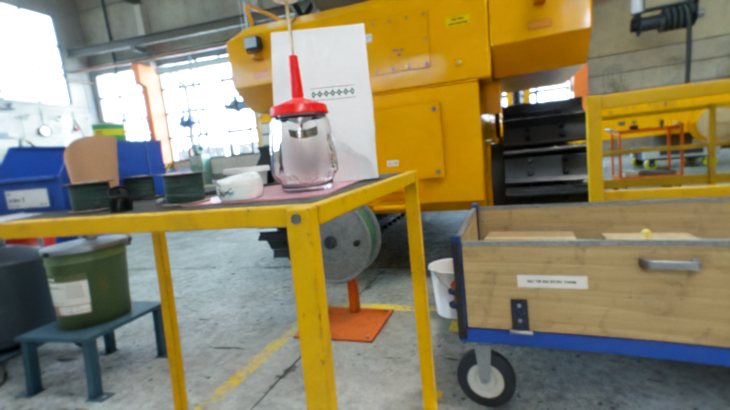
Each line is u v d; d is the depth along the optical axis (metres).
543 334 1.359
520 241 1.339
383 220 5.047
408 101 2.683
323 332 0.471
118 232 0.576
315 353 0.472
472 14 2.492
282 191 0.674
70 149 0.709
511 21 2.430
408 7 2.606
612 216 1.915
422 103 2.656
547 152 2.530
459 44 2.537
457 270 1.418
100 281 1.929
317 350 0.470
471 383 1.497
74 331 1.901
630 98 2.080
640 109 8.446
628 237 1.745
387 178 0.789
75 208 0.657
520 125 2.722
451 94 2.591
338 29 0.798
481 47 2.500
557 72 2.734
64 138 19.753
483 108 2.824
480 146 2.577
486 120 3.135
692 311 1.220
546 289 1.335
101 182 0.669
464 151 2.611
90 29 20.740
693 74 13.316
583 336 1.321
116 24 20.220
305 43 0.797
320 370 0.472
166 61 19.627
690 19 11.998
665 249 1.218
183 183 0.594
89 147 0.714
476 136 2.576
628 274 1.256
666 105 8.308
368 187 0.643
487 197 2.775
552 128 2.650
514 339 1.391
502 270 1.371
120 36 20.248
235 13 18.143
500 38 2.460
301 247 0.459
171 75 18.348
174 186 0.593
